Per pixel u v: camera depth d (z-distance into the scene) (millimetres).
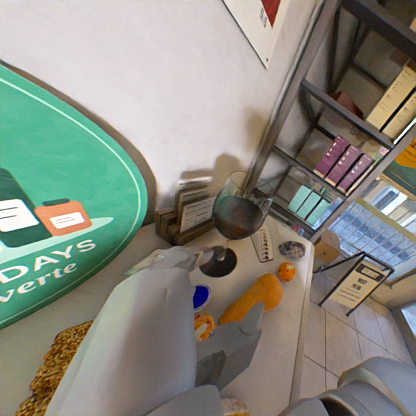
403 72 380
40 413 107
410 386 96
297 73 408
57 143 122
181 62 185
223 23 200
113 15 125
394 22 324
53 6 103
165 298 75
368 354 1189
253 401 176
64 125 122
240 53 249
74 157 133
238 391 176
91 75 133
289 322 274
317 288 1455
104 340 55
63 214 139
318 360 953
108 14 123
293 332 264
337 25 418
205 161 332
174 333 65
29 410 107
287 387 202
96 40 125
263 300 232
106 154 152
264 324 248
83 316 158
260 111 405
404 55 394
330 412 79
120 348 53
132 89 161
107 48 132
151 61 161
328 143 1203
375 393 84
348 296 1282
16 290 129
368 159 489
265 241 396
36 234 129
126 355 52
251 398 177
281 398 191
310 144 1243
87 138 136
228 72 250
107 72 140
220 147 348
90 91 138
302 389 797
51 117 115
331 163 525
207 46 200
